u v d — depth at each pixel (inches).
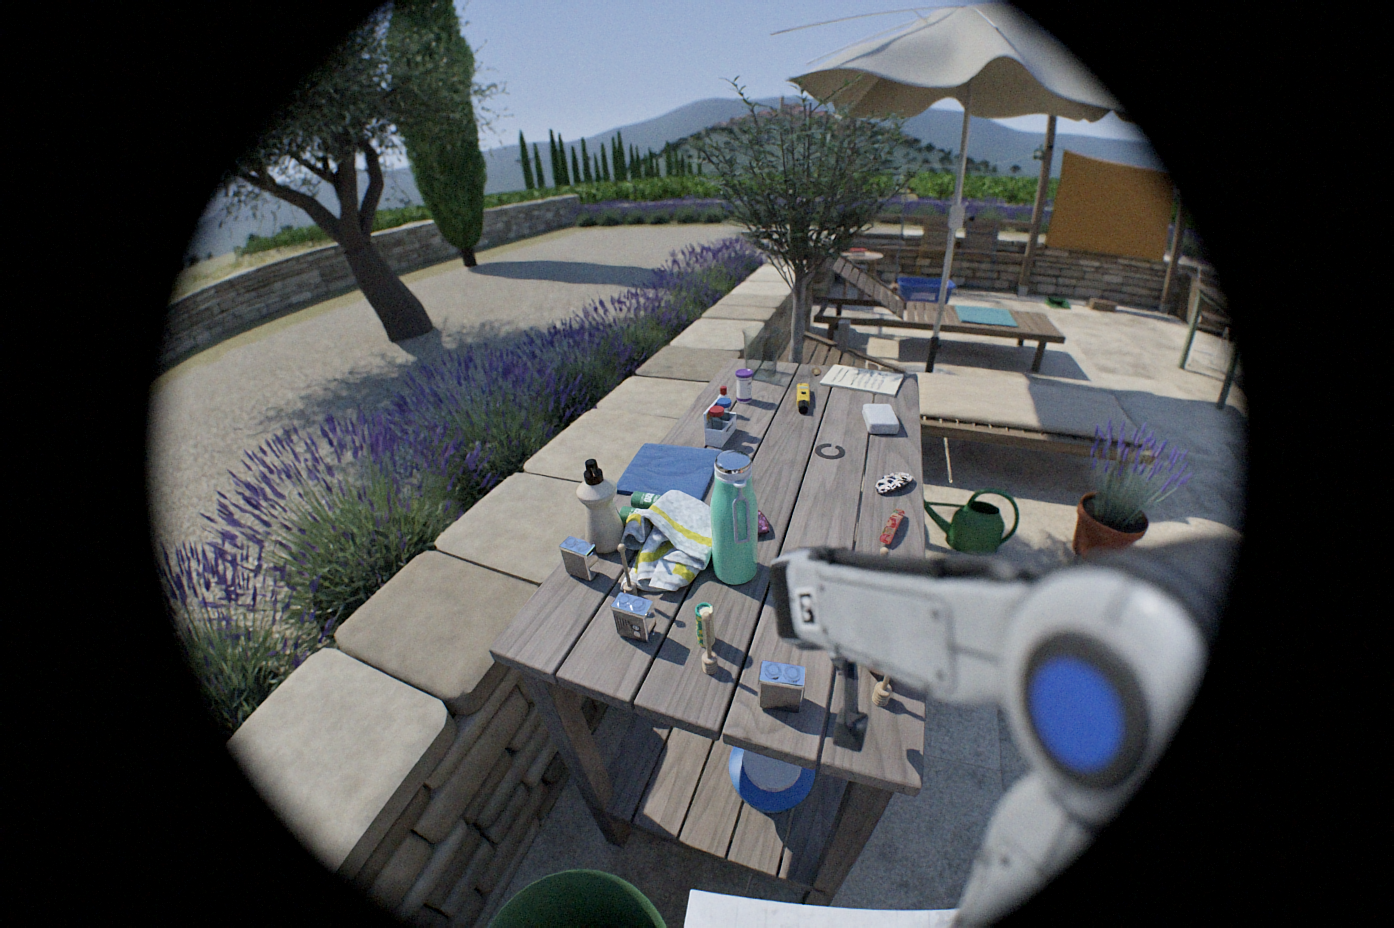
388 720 32.36
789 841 36.02
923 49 75.82
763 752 21.79
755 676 24.51
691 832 37.11
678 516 32.79
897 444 42.87
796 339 74.32
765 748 21.52
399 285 194.08
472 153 320.25
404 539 56.73
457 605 41.72
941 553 77.16
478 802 36.63
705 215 499.07
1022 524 81.45
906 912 17.42
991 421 87.24
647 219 516.99
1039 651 4.09
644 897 28.53
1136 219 176.34
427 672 35.81
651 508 32.13
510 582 44.05
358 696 34.03
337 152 146.14
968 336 164.98
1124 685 3.22
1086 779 3.44
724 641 26.45
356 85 128.50
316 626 63.01
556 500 54.58
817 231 63.42
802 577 10.89
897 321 144.66
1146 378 130.86
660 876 42.23
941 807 45.47
